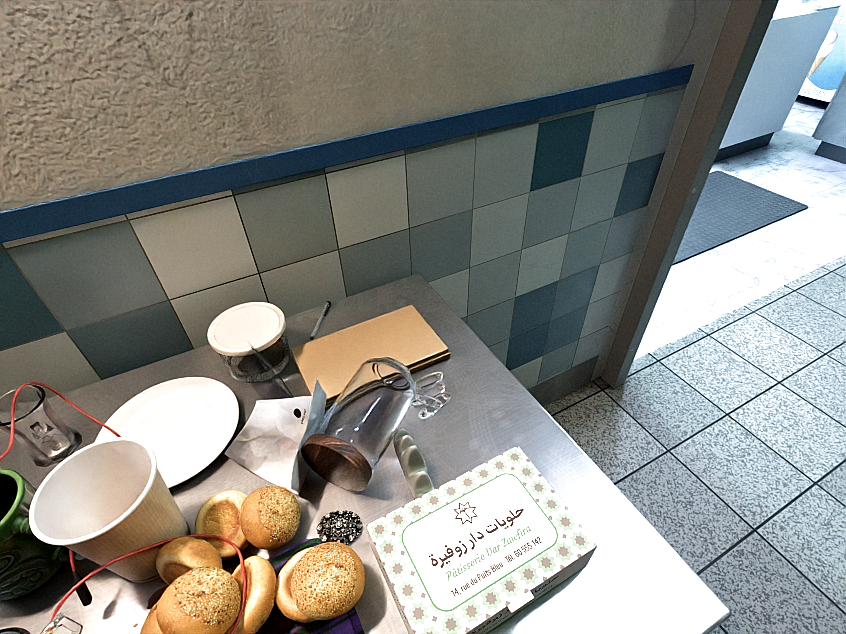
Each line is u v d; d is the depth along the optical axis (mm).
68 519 487
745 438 1557
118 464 522
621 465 1495
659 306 2081
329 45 663
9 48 511
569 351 1531
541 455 638
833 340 1890
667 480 1452
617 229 1258
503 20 765
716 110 1078
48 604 515
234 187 705
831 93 3839
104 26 538
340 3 639
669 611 493
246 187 717
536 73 855
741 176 3039
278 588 483
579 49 870
